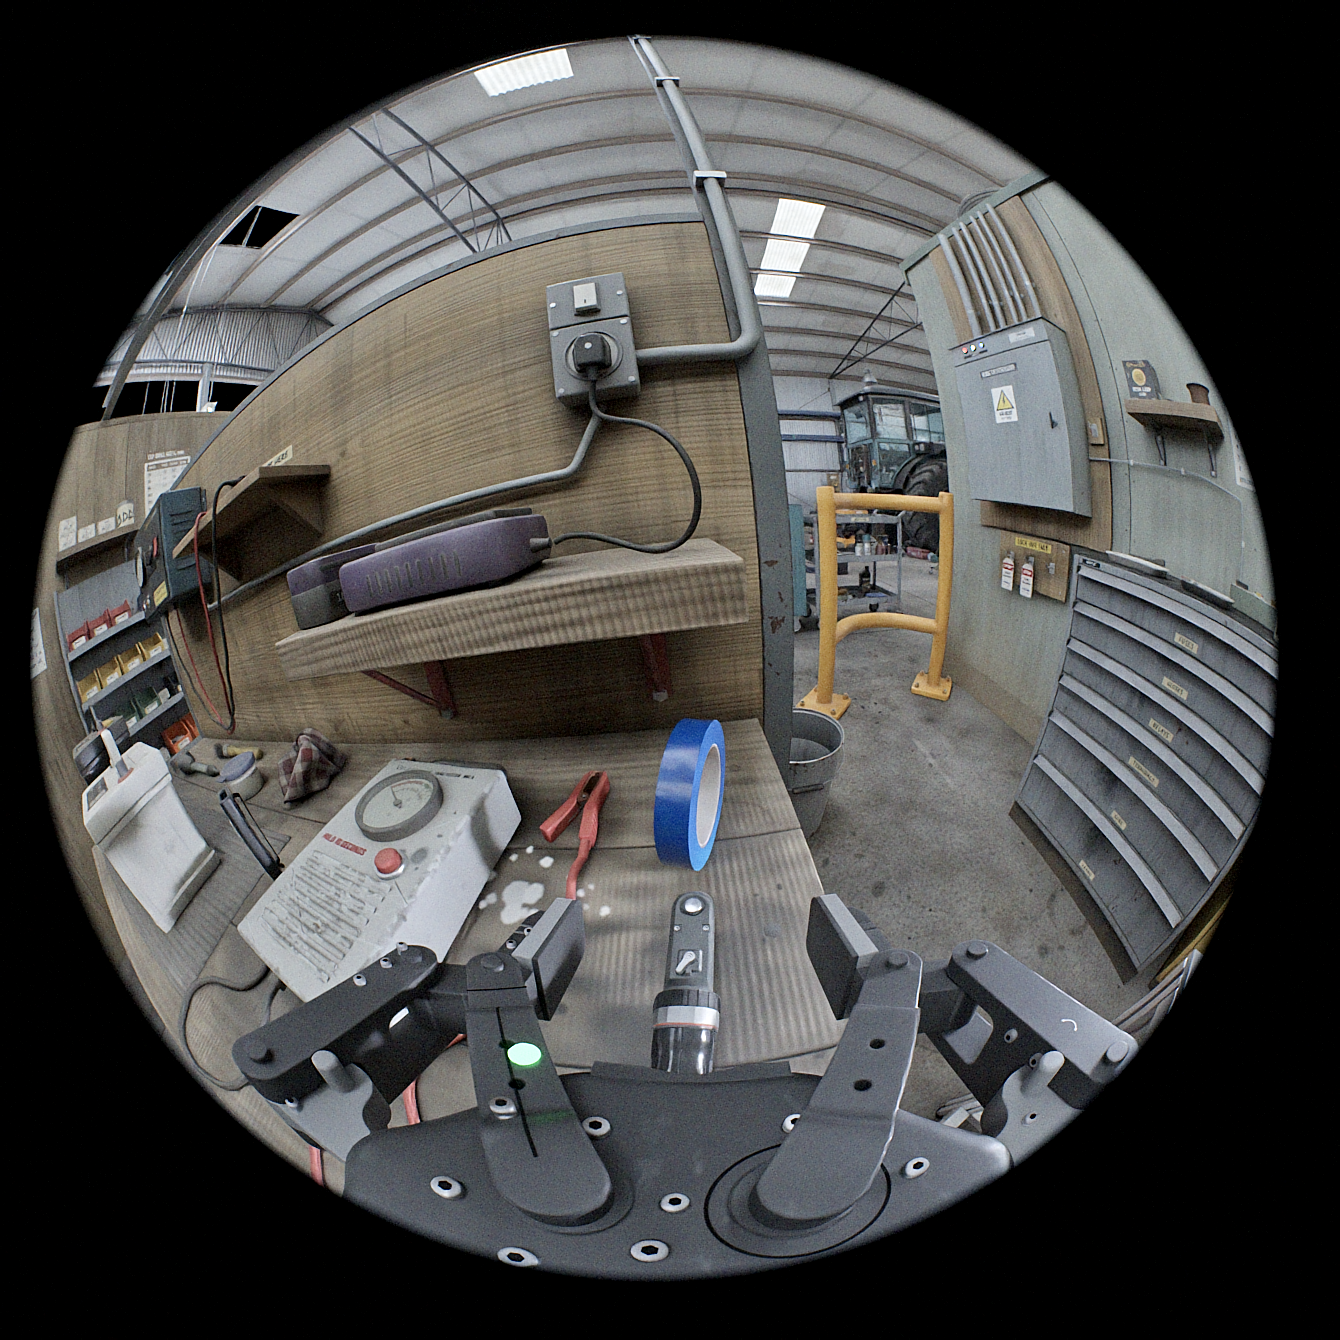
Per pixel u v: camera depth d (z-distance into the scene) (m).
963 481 1.484
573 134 1.287
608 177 2.397
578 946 0.096
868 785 1.317
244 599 0.444
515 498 0.407
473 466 0.392
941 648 1.730
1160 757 0.302
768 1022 0.158
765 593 0.443
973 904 0.711
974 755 1.289
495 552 0.264
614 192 2.793
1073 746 0.657
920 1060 0.374
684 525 0.419
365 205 1.266
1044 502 0.851
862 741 1.578
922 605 3.258
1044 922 0.522
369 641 0.271
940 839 0.978
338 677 0.496
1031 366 0.638
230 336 1.573
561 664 0.481
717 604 0.258
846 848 1.071
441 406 0.361
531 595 0.257
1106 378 0.376
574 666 0.482
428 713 0.513
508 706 0.505
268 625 0.464
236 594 0.419
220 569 0.419
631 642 0.470
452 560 0.261
